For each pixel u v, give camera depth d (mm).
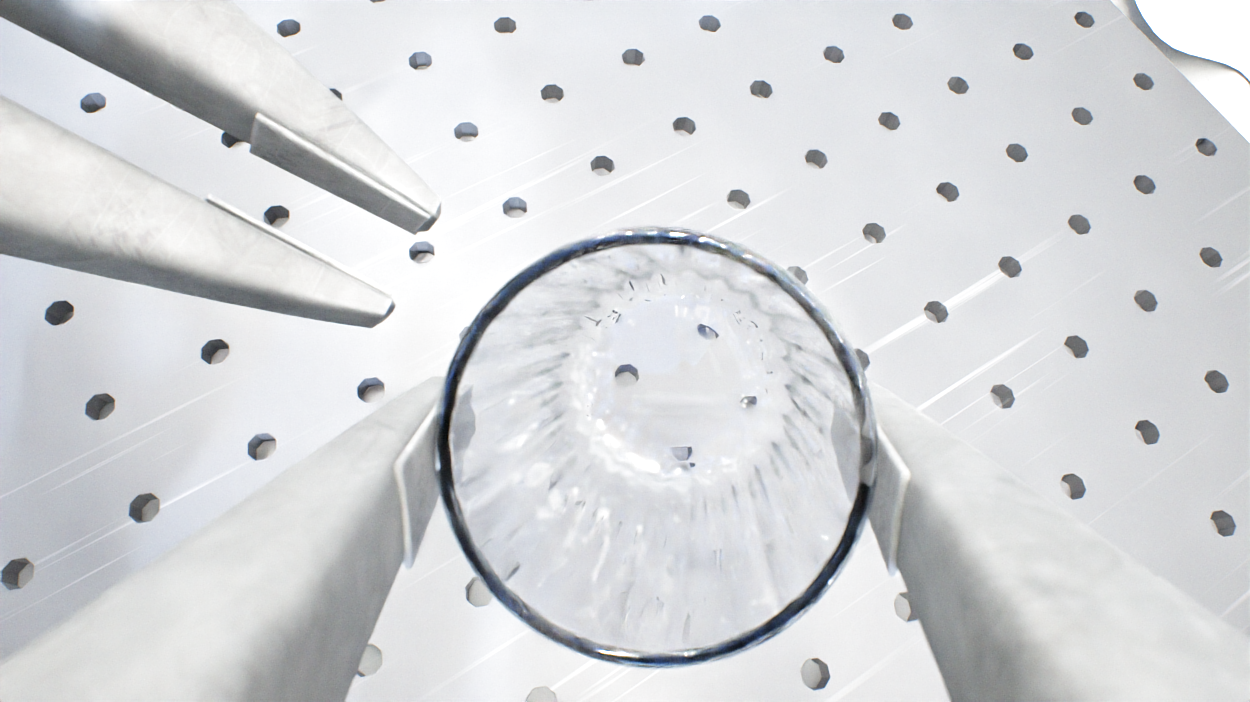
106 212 132
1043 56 491
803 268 424
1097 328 427
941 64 482
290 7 454
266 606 80
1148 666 71
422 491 122
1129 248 447
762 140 451
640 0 478
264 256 144
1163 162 470
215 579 84
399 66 447
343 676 94
